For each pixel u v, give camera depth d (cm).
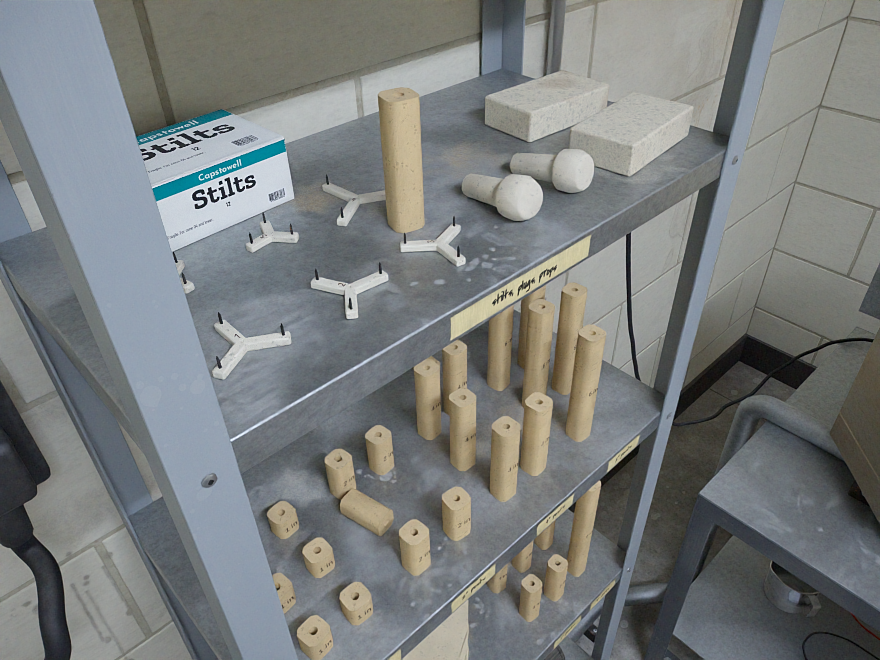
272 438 38.3
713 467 180.9
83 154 24.5
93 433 66.3
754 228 172.5
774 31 58.3
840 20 151.7
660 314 154.9
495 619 99.3
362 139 66.9
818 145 169.4
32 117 22.9
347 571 68.0
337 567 68.3
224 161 51.2
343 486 73.5
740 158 65.3
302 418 39.3
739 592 136.0
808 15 138.4
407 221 52.0
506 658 94.8
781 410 115.6
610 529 166.7
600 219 53.5
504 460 70.0
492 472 72.6
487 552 69.3
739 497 106.6
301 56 64.6
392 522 72.4
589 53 94.7
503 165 61.5
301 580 67.3
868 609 93.1
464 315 45.8
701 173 61.5
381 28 69.4
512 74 80.7
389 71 72.5
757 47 57.4
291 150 65.2
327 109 69.3
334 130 68.8
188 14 56.0
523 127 64.7
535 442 73.4
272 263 49.7
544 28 86.1
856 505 104.9
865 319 179.7
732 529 105.5
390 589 66.3
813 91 158.7
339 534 71.4
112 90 24.3
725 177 64.8
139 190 26.5
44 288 47.9
